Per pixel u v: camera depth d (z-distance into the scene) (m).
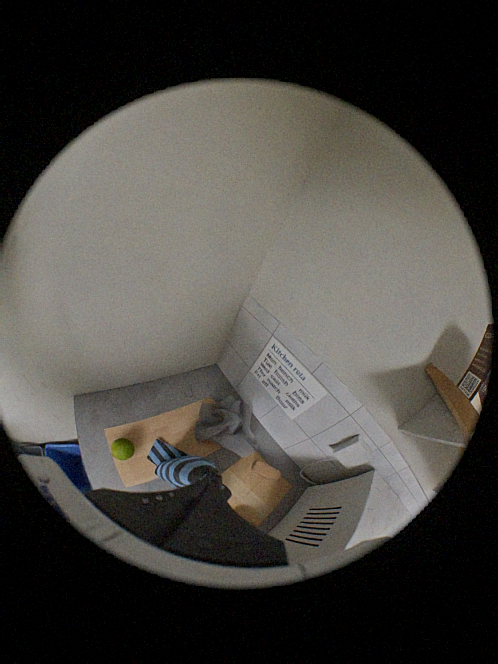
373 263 0.187
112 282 0.189
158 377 0.446
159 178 0.116
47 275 0.075
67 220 0.058
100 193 0.072
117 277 0.191
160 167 0.100
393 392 0.171
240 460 0.323
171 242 0.217
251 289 0.442
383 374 0.194
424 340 0.118
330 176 0.175
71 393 0.211
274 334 0.388
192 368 0.541
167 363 0.432
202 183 0.161
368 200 0.139
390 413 0.168
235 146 0.115
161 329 0.337
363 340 0.229
